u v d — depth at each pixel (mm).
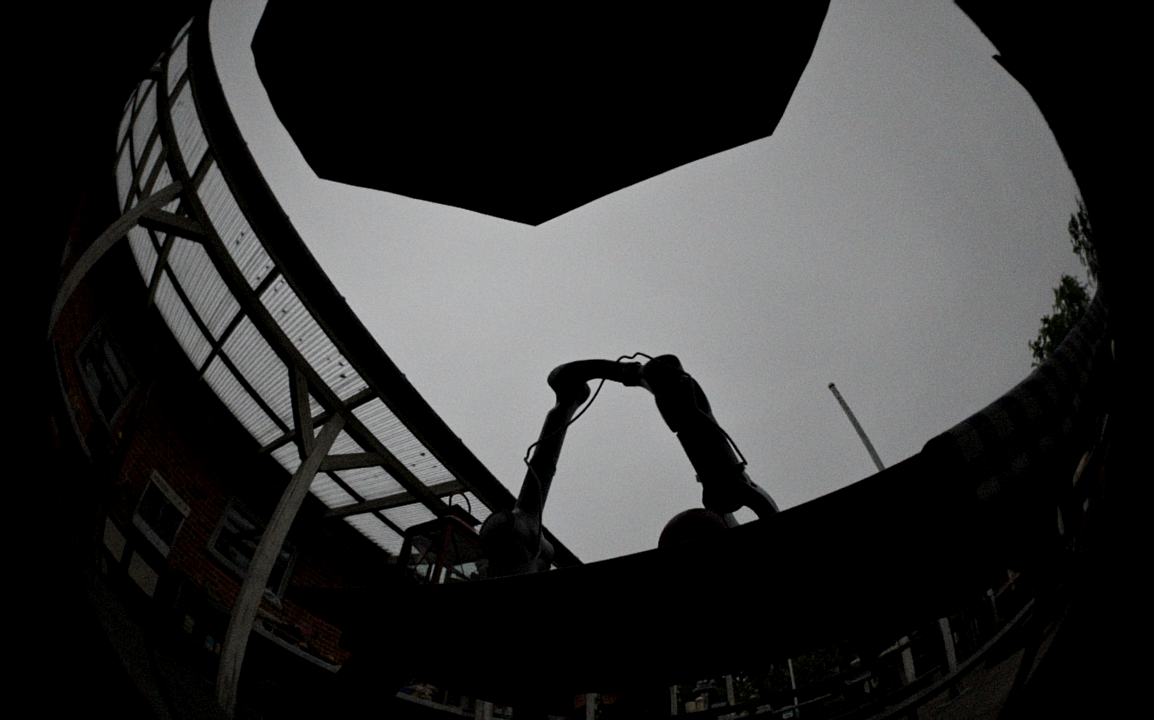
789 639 528
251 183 1381
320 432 2040
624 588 333
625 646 474
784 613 417
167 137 848
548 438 655
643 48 1097
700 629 430
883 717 468
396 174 1281
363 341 2042
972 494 185
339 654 3252
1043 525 327
